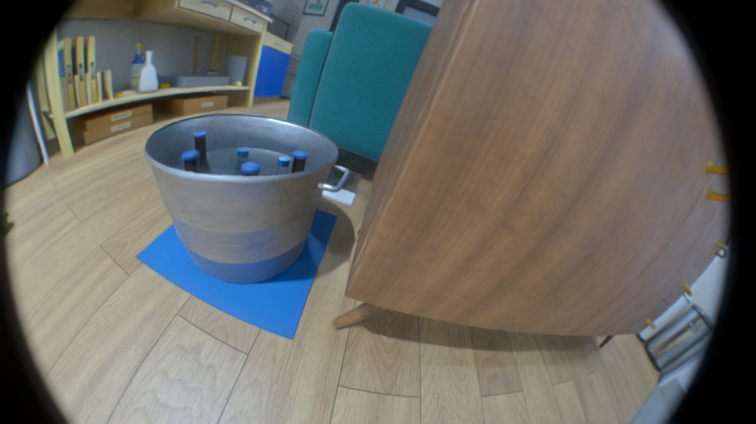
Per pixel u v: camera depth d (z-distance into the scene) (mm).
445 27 119
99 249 203
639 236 100
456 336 401
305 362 271
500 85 78
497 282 155
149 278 244
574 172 92
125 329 155
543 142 88
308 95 682
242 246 265
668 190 64
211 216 209
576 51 53
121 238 256
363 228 237
